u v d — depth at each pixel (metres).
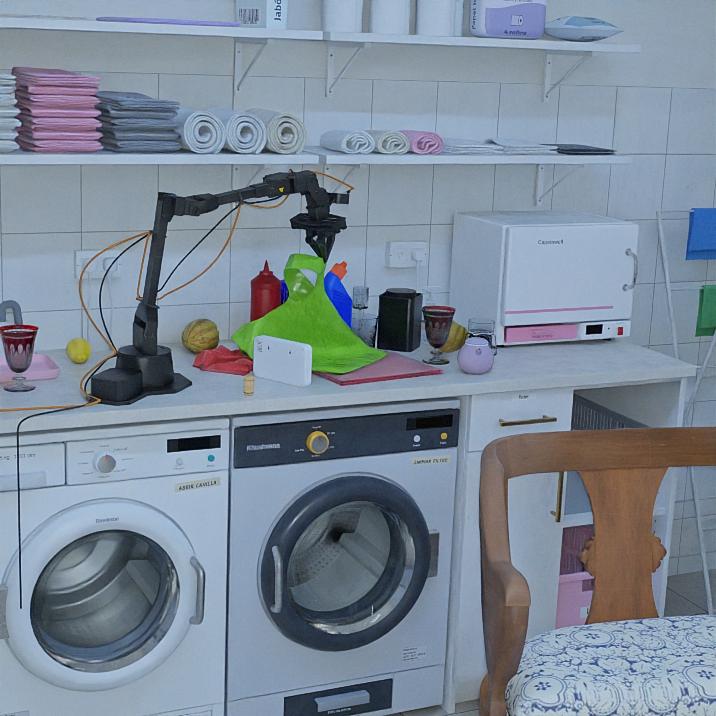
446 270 3.911
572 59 3.930
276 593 3.164
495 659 2.739
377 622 3.356
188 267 3.581
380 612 3.368
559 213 3.887
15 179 3.342
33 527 2.970
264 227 3.646
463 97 3.809
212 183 3.557
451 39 3.442
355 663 3.404
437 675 3.522
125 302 3.530
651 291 4.236
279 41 3.547
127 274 3.515
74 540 2.975
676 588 4.431
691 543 4.540
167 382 3.137
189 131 3.231
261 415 3.145
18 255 3.387
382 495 3.271
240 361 3.357
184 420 3.078
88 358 3.338
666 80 4.083
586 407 3.991
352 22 3.414
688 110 4.142
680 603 4.311
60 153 3.130
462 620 3.467
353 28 3.420
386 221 3.795
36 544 2.943
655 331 4.278
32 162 3.072
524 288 3.628
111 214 3.463
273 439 3.164
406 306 3.573
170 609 3.125
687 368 3.572
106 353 3.454
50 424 2.880
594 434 3.118
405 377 3.320
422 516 3.347
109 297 3.509
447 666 3.530
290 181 3.205
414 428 3.318
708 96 4.161
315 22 3.577
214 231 3.589
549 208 4.011
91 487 3.006
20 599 2.913
